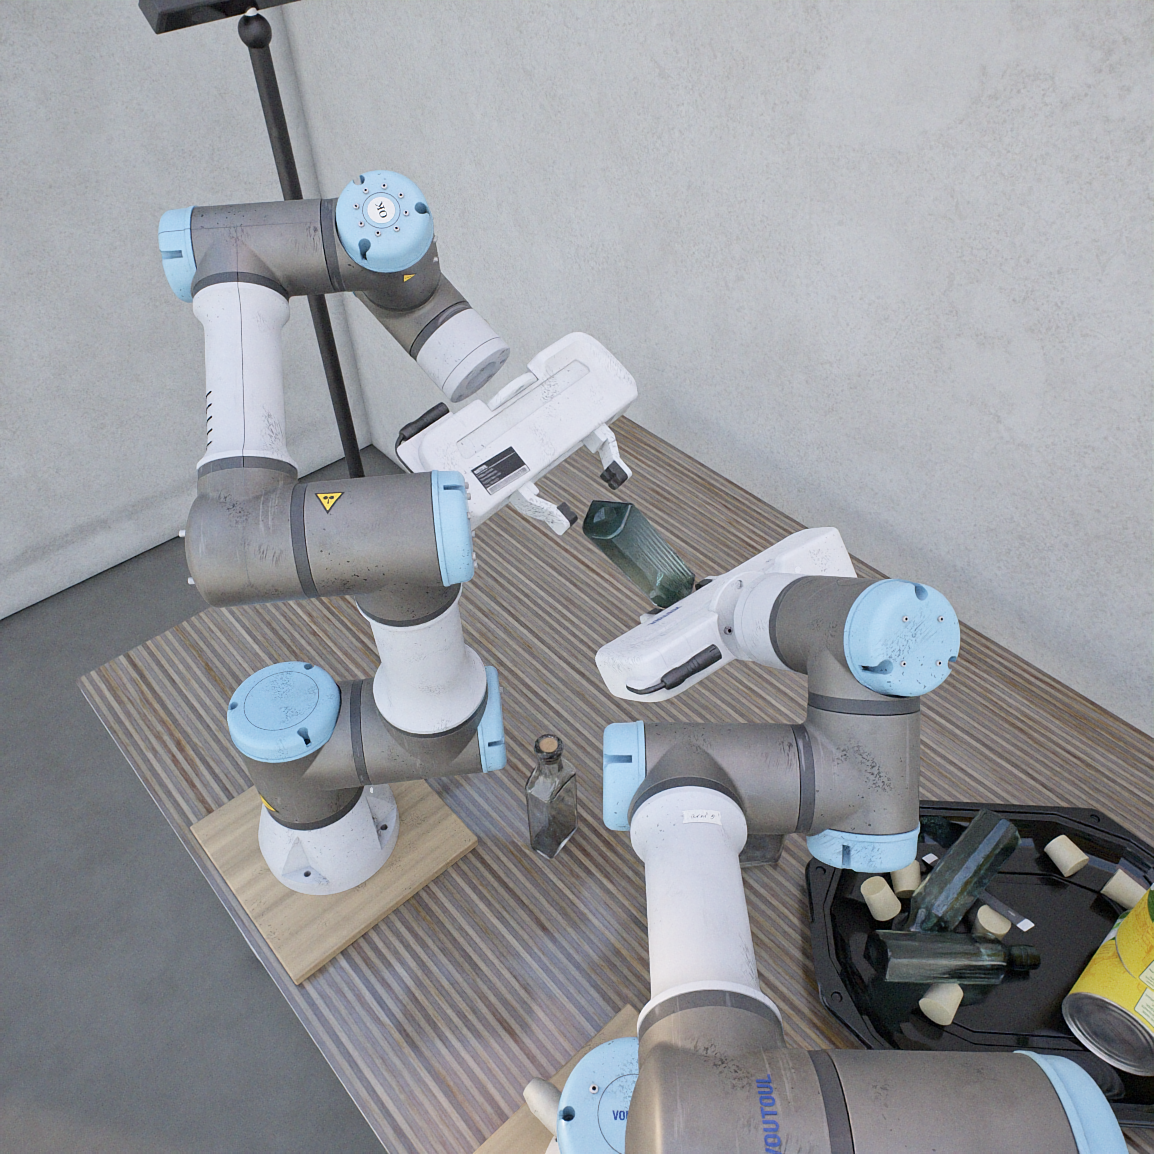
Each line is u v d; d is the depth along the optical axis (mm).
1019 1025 770
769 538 1198
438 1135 722
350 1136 1356
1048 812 882
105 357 1933
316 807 785
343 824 817
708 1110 339
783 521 1221
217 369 606
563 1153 531
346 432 1067
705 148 1165
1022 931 826
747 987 393
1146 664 1033
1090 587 1041
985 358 1006
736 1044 368
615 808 518
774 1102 341
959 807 887
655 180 1256
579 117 1311
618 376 766
